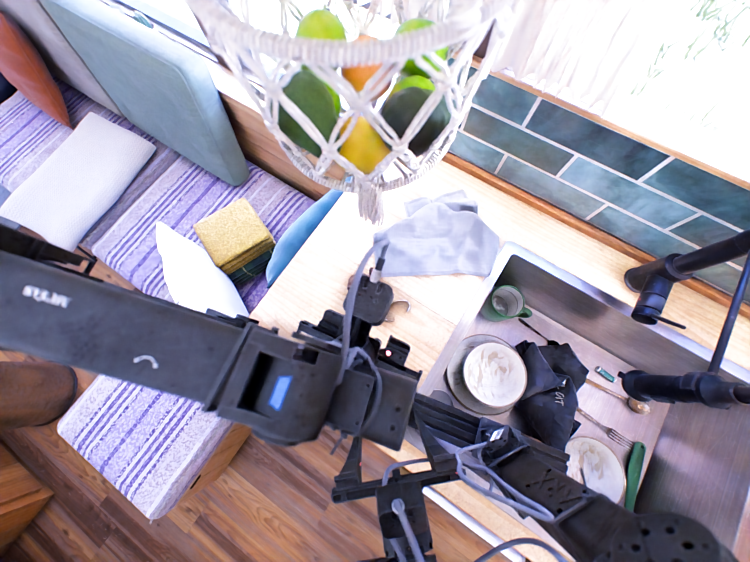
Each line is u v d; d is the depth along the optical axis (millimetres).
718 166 434
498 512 525
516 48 448
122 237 1201
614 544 195
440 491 536
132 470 950
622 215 592
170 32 1032
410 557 323
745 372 577
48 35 1081
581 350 789
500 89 522
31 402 1293
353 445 404
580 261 651
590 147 517
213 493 1338
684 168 461
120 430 984
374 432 248
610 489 662
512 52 454
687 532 177
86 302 186
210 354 195
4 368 1244
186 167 1287
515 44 442
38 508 1319
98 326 185
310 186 1191
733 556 165
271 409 193
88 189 1201
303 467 1358
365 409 242
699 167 445
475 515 525
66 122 1321
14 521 1241
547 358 779
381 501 291
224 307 868
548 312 792
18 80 1204
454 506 625
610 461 674
